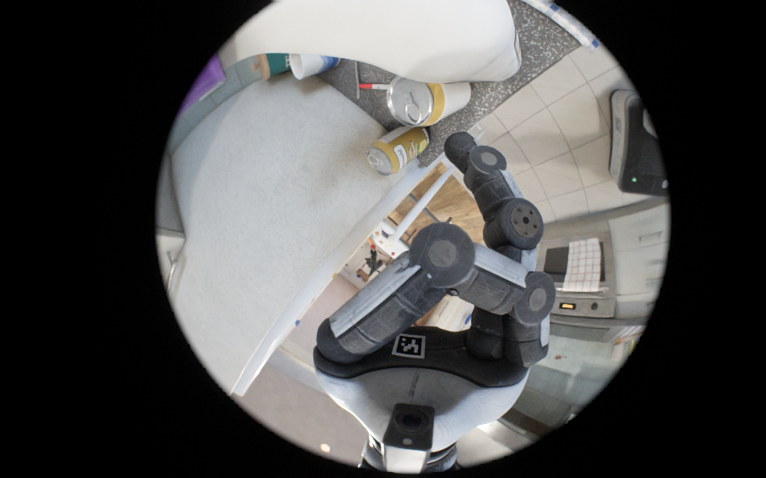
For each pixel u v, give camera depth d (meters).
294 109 0.214
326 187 0.228
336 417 0.286
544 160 0.740
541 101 0.490
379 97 0.238
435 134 0.245
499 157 0.074
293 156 0.207
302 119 0.221
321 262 0.204
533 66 0.074
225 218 0.127
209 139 0.097
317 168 0.225
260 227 0.163
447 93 0.103
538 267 0.799
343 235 0.226
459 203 1.686
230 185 0.137
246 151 0.157
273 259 0.165
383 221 0.328
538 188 0.916
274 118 0.190
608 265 0.329
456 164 0.091
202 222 0.093
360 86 0.222
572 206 0.760
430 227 0.051
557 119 0.493
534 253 0.053
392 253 2.228
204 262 0.084
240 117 0.143
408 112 0.125
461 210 1.755
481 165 0.074
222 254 0.113
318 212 0.215
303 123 0.221
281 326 0.157
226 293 0.101
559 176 0.722
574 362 0.296
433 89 0.096
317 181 0.222
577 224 0.748
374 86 0.210
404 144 0.209
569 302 0.445
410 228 3.205
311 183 0.217
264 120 0.178
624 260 0.244
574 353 0.352
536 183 0.902
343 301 2.882
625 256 0.246
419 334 0.067
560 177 0.720
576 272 0.480
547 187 0.850
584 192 0.620
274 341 0.138
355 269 5.671
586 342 0.331
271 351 0.127
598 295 0.305
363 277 5.733
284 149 0.199
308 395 0.349
